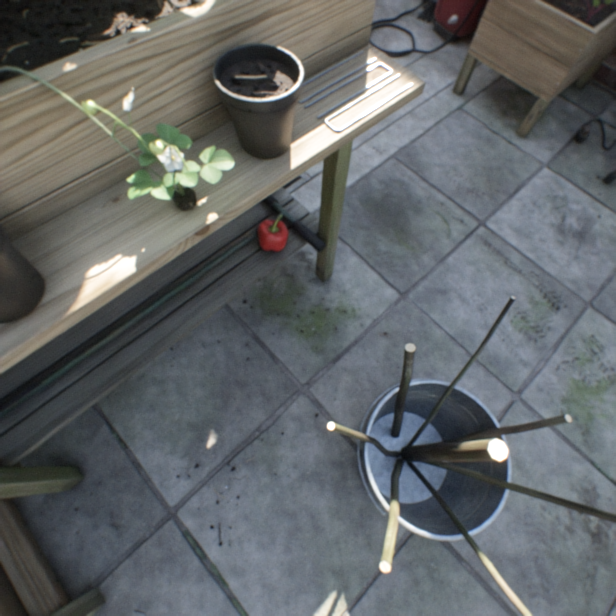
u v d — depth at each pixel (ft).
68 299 1.089
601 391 3.502
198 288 2.886
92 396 2.498
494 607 2.743
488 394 3.418
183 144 1.108
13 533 2.414
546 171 4.677
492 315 3.770
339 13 1.463
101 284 1.116
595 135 5.025
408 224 4.186
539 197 4.485
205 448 3.074
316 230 3.189
